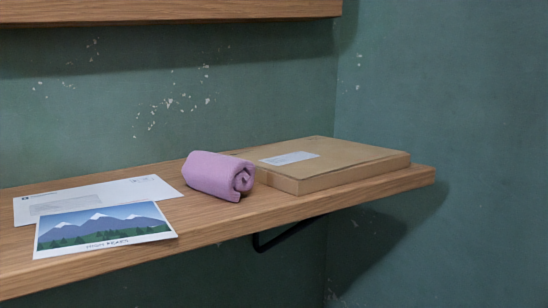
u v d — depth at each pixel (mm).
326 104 816
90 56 600
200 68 680
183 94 677
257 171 540
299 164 533
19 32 553
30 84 573
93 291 685
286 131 788
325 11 677
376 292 799
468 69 591
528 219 549
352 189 499
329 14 681
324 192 489
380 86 727
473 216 613
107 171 644
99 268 376
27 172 597
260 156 587
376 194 519
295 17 655
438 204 660
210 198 492
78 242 388
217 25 677
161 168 642
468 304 638
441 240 664
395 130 712
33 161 598
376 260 788
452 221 643
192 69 675
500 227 582
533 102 526
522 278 565
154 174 603
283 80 758
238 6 606
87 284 677
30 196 536
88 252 371
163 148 683
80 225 426
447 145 634
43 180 610
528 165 541
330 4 678
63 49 582
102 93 619
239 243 798
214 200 485
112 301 705
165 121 674
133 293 719
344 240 857
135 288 719
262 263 835
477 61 579
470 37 583
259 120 755
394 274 755
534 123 528
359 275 833
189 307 779
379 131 742
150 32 631
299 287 898
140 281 720
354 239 831
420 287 710
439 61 627
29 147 591
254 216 441
